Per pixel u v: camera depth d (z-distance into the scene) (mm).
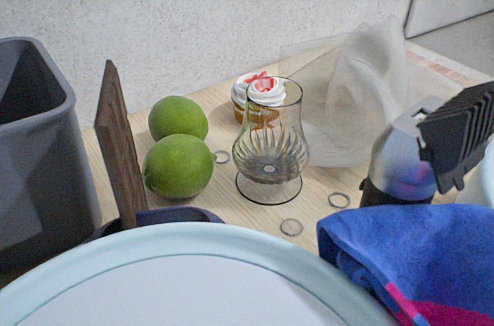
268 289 249
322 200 416
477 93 225
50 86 369
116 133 252
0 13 394
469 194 325
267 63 622
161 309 239
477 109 202
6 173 296
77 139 317
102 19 448
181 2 490
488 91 214
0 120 399
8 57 375
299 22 615
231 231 268
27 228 334
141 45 490
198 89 573
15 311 242
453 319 236
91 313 238
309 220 396
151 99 538
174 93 554
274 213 403
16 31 409
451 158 214
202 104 543
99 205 378
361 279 233
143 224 302
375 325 230
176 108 428
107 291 249
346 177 440
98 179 439
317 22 636
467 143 212
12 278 353
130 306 241
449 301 241
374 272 218
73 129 310
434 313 249
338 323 234
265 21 577
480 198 300
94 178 440
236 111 496
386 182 258
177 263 263
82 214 357
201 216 299
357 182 435
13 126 276
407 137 231
